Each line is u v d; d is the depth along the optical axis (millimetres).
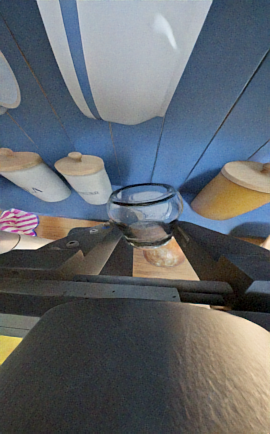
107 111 69
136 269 211
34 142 245
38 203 293
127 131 201
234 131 182
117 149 238
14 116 200
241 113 160
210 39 111
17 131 226
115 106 64
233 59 120
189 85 141
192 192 347
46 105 179
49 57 133
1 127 222
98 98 60
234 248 51
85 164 196
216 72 129
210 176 278
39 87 160
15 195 311
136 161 261
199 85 140
